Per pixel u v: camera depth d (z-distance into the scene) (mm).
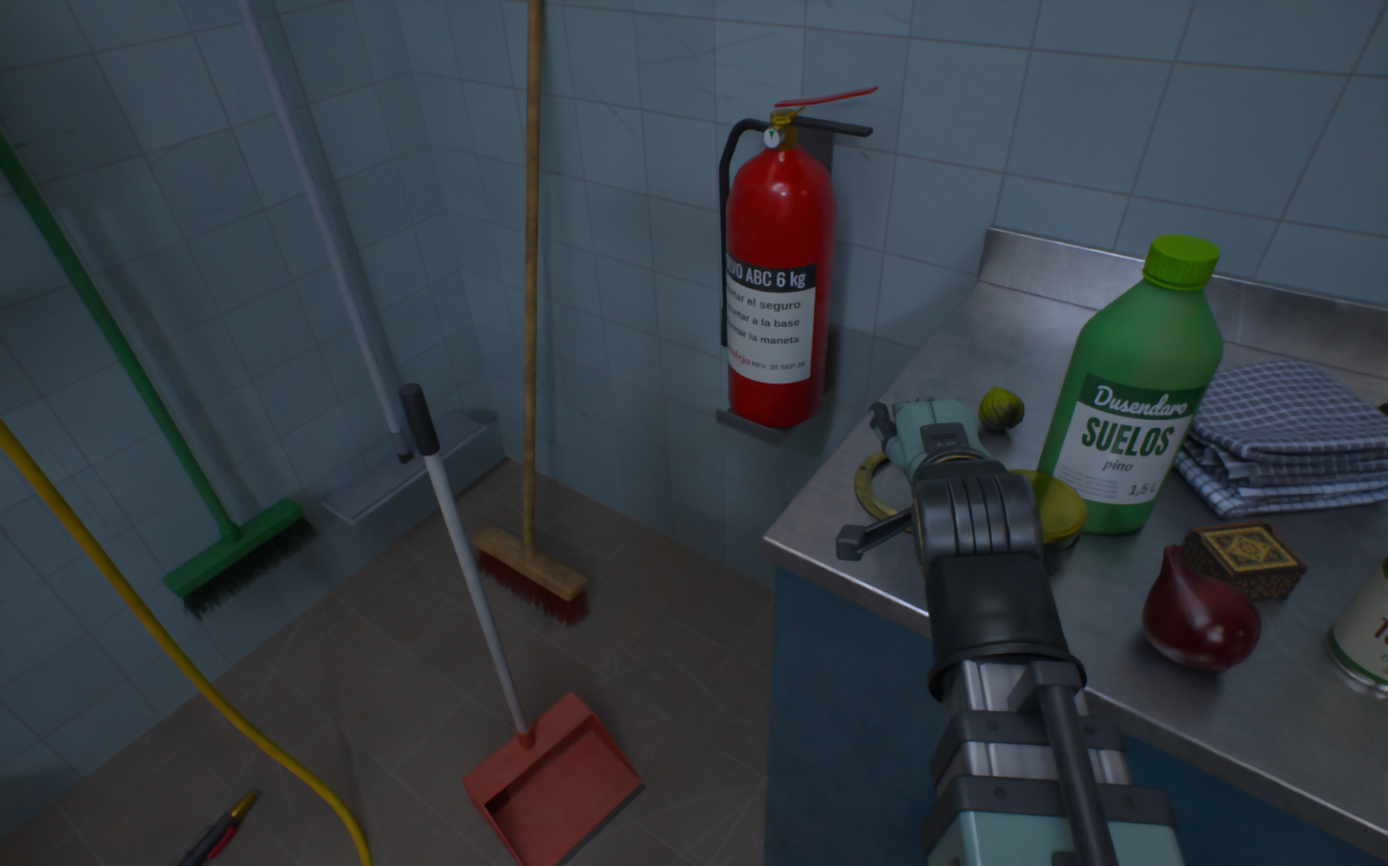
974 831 347
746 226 1081
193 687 1661
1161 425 627
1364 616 572
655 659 1679
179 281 1366
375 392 1790
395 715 1605
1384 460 695
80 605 1416
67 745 1486
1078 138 935
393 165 1631
